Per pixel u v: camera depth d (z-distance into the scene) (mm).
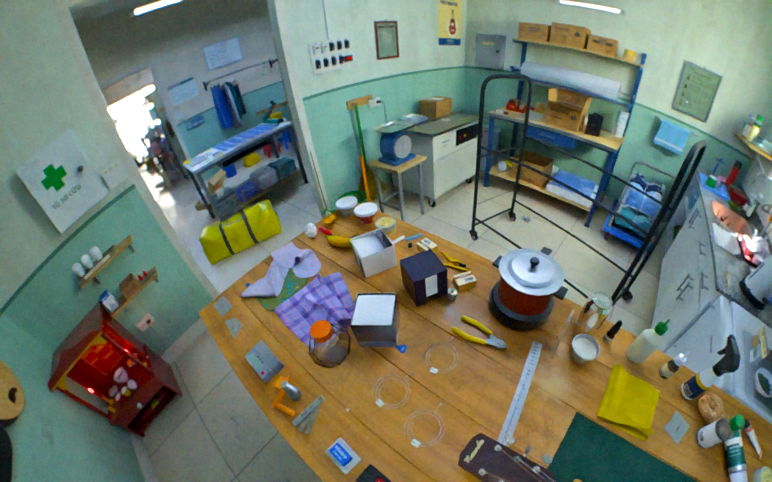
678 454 488
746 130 1169
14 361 406
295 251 920
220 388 1473
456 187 2856
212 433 1291
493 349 682
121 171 804
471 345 690
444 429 565
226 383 1498
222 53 2365
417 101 2335
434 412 588
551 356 661
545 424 565
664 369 595
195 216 2875
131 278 1104
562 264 2120
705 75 1226
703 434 476
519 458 433
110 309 981
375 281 824
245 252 2292
